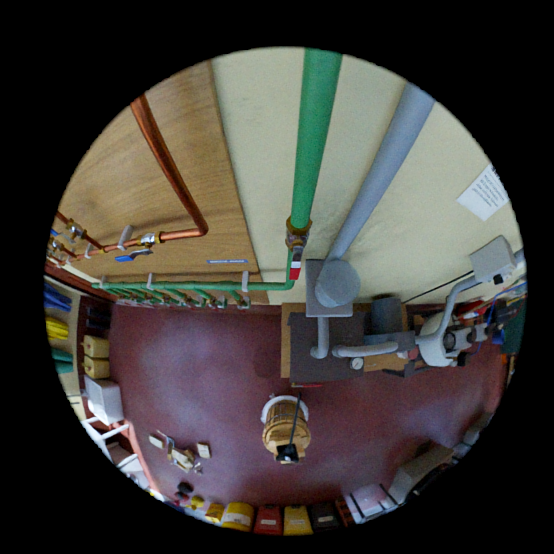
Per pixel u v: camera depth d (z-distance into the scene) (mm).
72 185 78
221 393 1268
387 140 111
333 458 1090
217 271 512
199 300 798
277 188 228
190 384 1270
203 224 215
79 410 540
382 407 1240
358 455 1087
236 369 1334
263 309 1234
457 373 1283
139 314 1416
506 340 1115
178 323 1417
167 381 1257
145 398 1172
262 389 1295
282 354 912
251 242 368
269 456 1100
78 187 92
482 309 831
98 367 1012
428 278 555
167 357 1322
